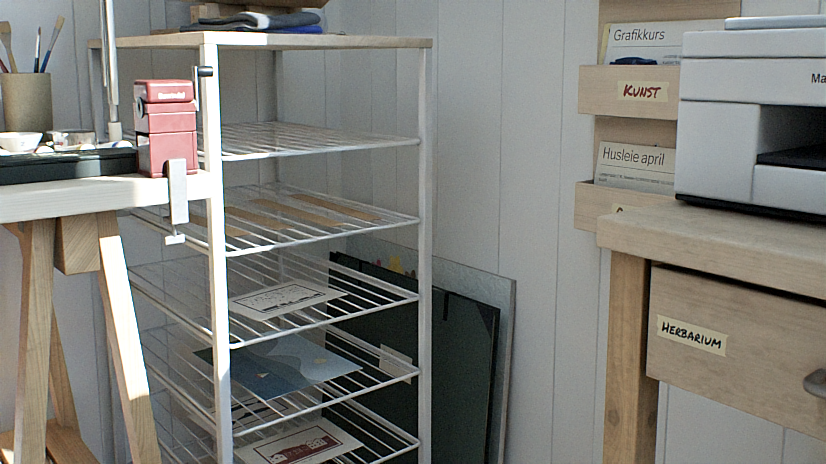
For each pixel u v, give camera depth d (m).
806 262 0.587
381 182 1.867
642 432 0.760
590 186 1.300
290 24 1.197
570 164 1.399
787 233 0.667
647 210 0.768
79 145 1.104
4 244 1.499
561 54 1.390
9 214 0.860
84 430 1.646
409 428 1.697
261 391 1.365
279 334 1.244
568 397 1.460
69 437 1.454
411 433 1.692
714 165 0.758
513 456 1.596
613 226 0.725
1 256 1.498
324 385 1.757
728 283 0.657
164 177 0.980
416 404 1.676
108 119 1.600
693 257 0.662
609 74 1.247
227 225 1.353
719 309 0.663
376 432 1.794
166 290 1.729
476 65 1.566
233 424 1.556
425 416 1.483
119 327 1.016
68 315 1.595
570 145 1.395
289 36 1.188
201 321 1.795
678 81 1.151
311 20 1.243
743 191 0.737
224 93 1.763
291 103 1.882
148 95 0.953
